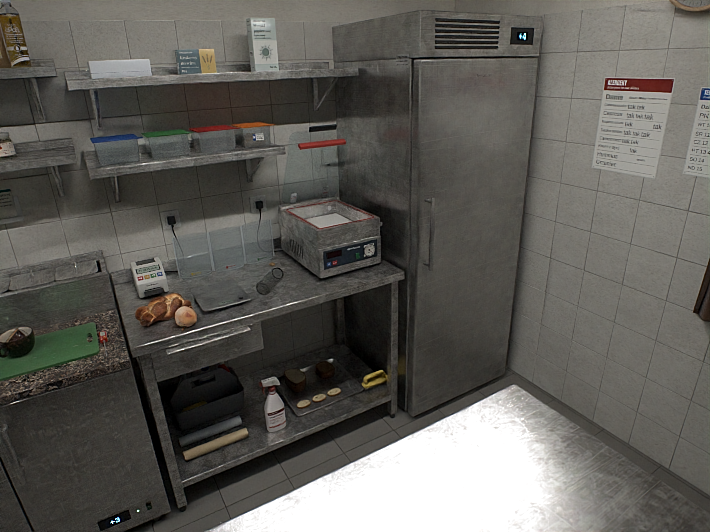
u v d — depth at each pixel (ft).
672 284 6.434
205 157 6.347
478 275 7.885
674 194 6.152
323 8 7.492
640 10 5.981
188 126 7.013
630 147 6.514
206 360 6.009
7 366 5.189
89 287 6.247
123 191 6.834
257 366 9.029
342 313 9.396
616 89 6.496
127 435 5.608
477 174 7.129
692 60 5.606
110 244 6.972
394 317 7.574
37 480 5.205
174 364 5.797
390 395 8.136
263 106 7.497
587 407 8.154
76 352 5.432
